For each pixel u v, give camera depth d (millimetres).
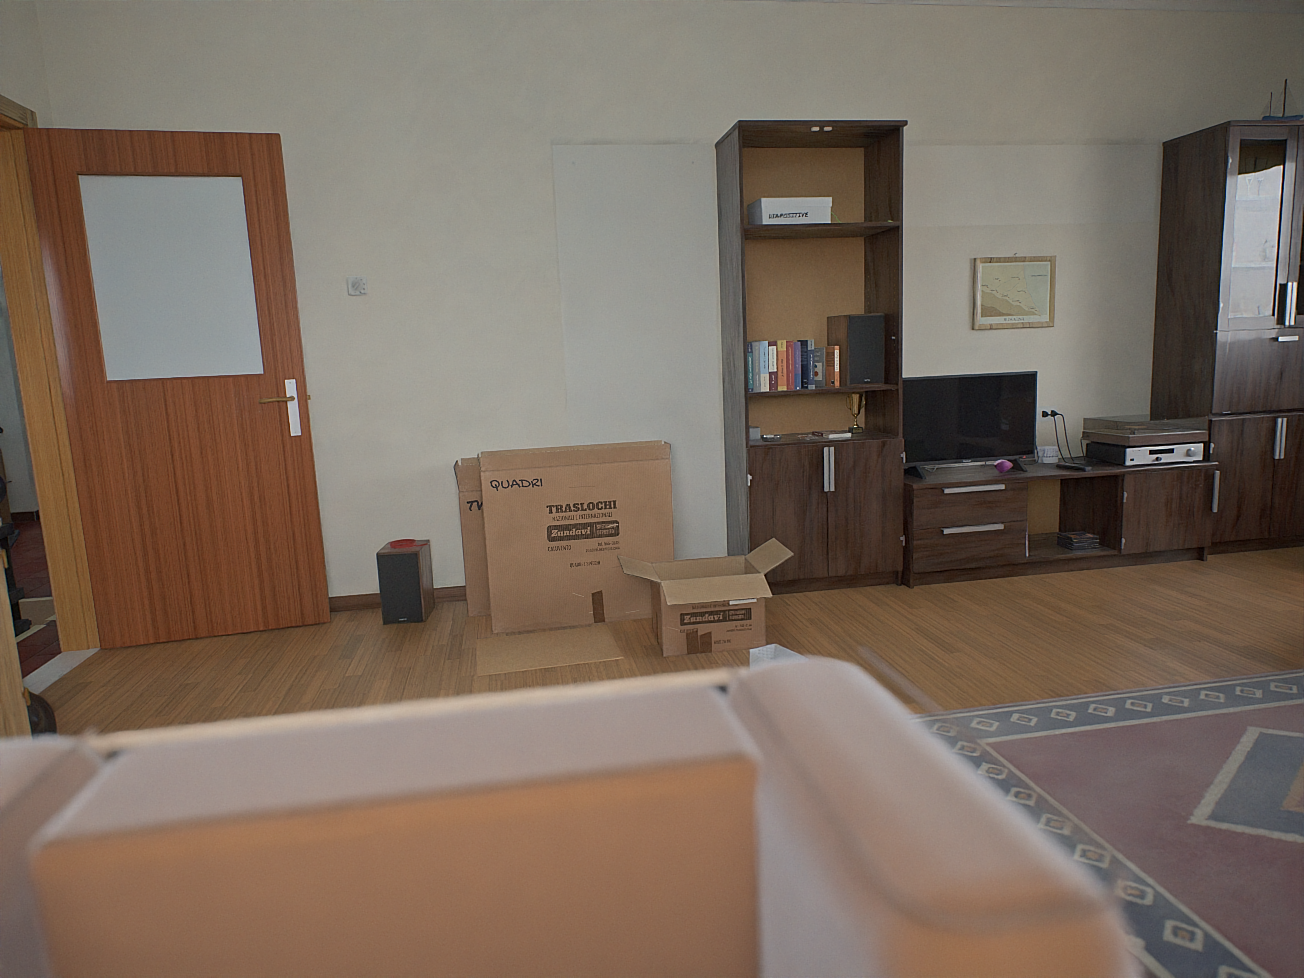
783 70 3949
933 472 4161
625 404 4055
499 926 676
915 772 608
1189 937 1616
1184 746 2348
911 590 3917
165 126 3558
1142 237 4376
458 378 3908
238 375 3543
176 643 3610
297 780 695
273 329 3558
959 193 4178
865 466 3857
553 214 3871
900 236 3746
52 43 3446
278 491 3652
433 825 656
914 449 4032
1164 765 2251
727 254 3856
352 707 2867
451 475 3968
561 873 679
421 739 760
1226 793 2104
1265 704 2583
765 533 3824
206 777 707
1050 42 4142
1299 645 3057
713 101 3916
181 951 636
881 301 3967
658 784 686
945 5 4030
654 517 3626
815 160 4016
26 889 608
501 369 3934
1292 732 2401
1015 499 3942
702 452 4154
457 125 3748
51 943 620
